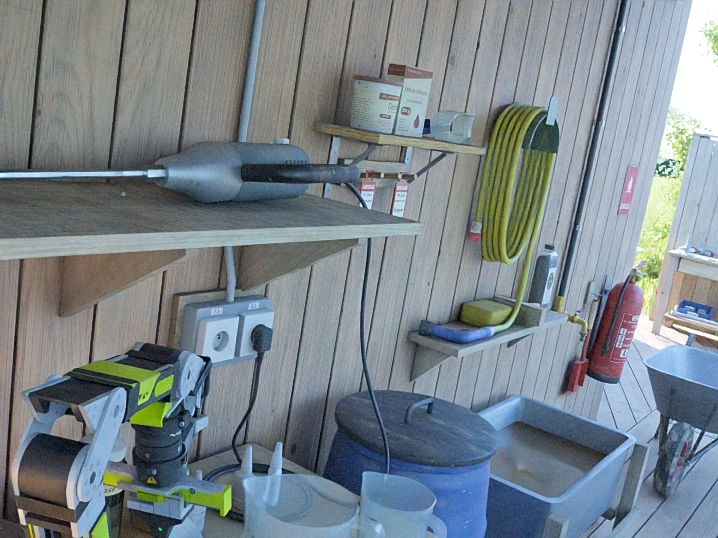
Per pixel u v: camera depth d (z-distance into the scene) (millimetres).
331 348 1895
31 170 975
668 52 3467
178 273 1433
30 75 1104
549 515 1978
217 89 1397
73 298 1216
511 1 2185
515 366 2901
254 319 1521
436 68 1959
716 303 7594
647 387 5621
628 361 6248
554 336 3166
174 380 897
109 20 1185
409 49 1844
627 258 3733
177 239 945
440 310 2303
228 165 1176
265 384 1722
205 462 1574
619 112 3140
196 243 972
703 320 7192
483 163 2290
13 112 1098
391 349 2129
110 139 1244
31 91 1112
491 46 2156
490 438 1765
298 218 1207
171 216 1039
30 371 1228
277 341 1718
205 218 1068
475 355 2585
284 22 1489
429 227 2130
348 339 1946
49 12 1103
